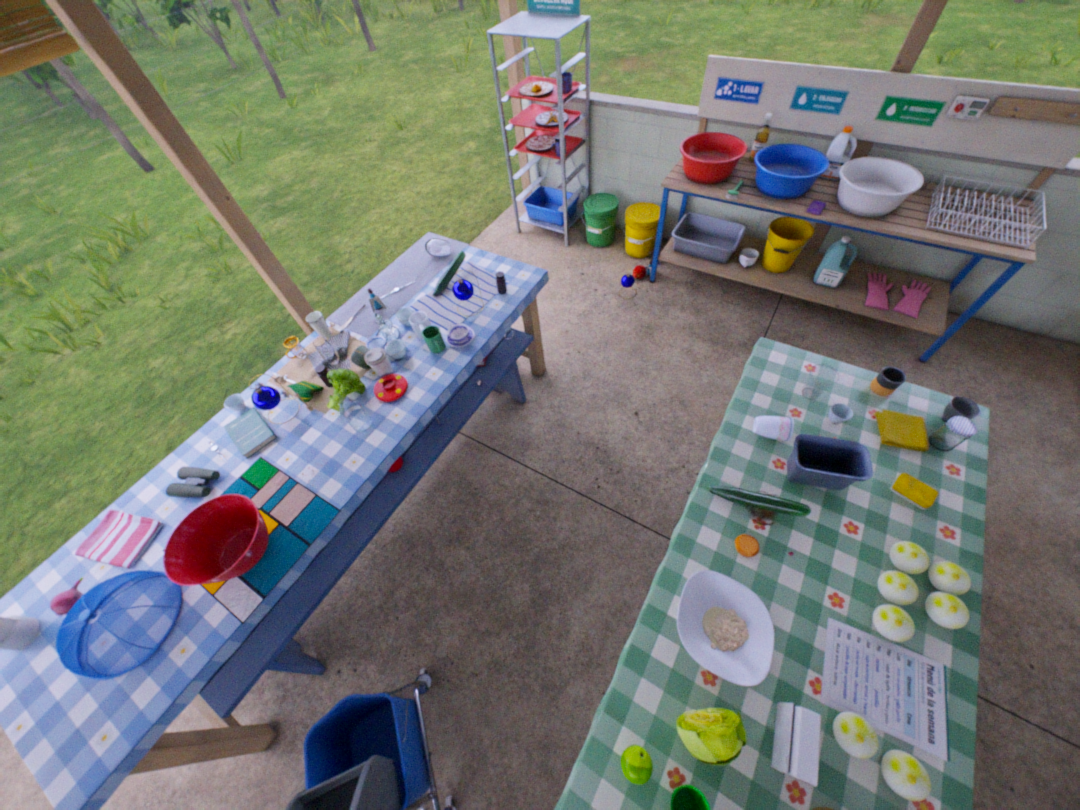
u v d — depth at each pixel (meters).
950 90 2.005
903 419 1.473
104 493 2.504
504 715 1.718
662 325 2.872
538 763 1.624
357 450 1.607
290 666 1.655
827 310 2.829
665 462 2.295
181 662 1.238
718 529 1.332
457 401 2.091
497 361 2.219
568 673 1.782
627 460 2.320
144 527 1.480
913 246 2.573
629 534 2.091
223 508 1.400
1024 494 2.048
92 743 1.143
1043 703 1.605
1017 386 2.387
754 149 2.508
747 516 1.347
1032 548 1.911
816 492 1.373
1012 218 2.050
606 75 5.507
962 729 1.017
